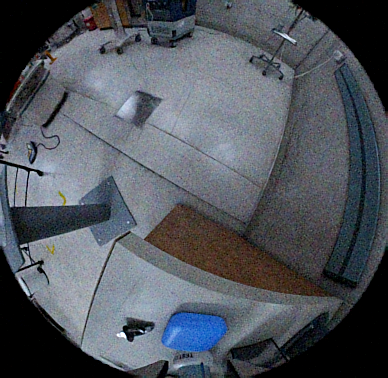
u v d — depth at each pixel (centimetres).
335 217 32.2
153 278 10.1
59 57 116.3
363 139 23.6
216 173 104.0
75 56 115.8
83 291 79.9
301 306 10.2
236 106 113.2
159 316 9.4
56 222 38.6
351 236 20.6
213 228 60.5
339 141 40.7
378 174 15.3
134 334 7.6
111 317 8.7
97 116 103.5
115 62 113.9
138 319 9.1
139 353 7.6
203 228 45.9
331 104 49.6
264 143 110.4
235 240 56.6
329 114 51.3
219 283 12.3
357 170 25.9
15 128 90.5
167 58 117.5
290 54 113.5
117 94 107.5
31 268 69.4
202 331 7.7
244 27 110.0
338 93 41.9
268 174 107.0
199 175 103.0
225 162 105.5
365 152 22.4
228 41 131.2
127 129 103.7
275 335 9.2
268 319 9.8
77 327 63.9
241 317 9.8
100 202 93.7
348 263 16.8
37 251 77.5
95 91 106.9
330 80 49.7
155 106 107.6
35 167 90.8
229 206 101.7
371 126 18.4
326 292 17.1
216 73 117.7
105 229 91.4
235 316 9.9
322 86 60.9
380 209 12.6
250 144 109.1
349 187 28.6
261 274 21.1
